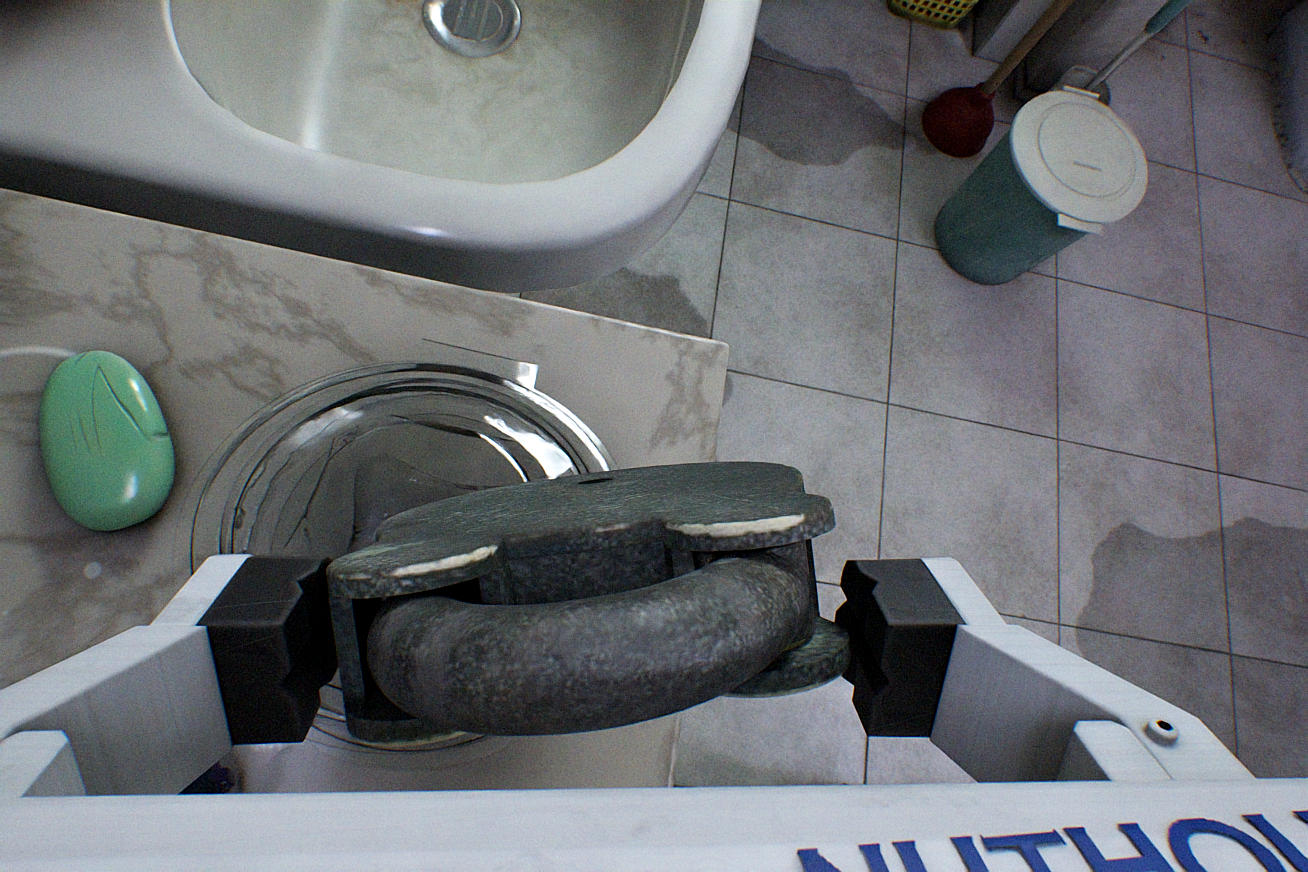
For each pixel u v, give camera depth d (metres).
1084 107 1.186
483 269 0.367
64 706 0.074
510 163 0.515
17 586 0.263
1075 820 0.057
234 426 0.289
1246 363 1.447
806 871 0.051
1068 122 1.166
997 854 0.053
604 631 0.078
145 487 0.266
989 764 0.092
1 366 0.280
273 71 0.474
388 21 0.529
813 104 1.429
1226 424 1.402
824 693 1.144
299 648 0.093
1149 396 1.389
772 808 0.057
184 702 0.086
